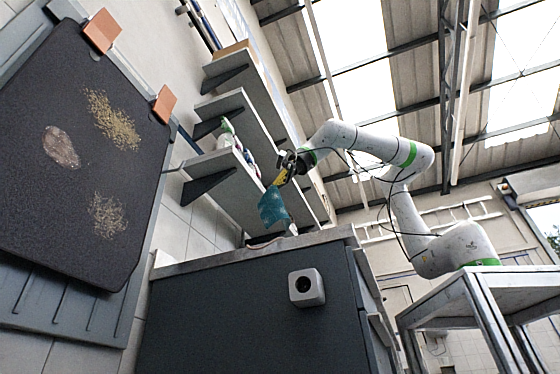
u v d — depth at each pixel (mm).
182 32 1703
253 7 4051
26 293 603
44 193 664
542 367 1025
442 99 4792
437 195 6354
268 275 813
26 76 698
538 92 4929
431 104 4945
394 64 4651
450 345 4845
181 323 827
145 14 1378
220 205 1447
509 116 5275
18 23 750
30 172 647
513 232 5435
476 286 738
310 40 4383
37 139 682
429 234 1155
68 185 723
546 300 1001
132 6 1294
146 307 921
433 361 4808
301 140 4930
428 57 4575
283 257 827
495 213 5647
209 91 1703
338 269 752
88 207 759
